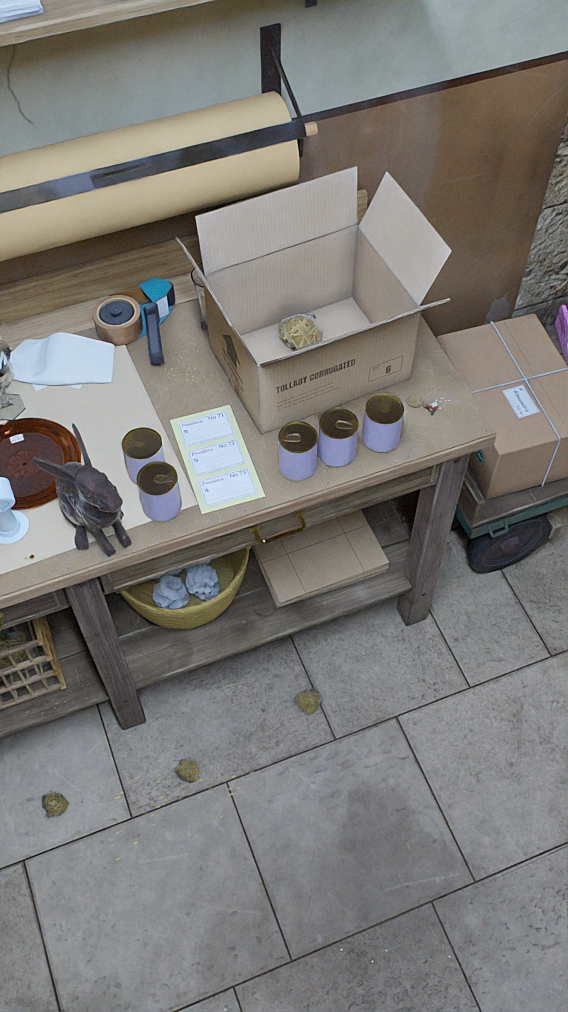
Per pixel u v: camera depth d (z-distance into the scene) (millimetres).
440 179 2261
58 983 2176
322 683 2564
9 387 1991
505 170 2317
